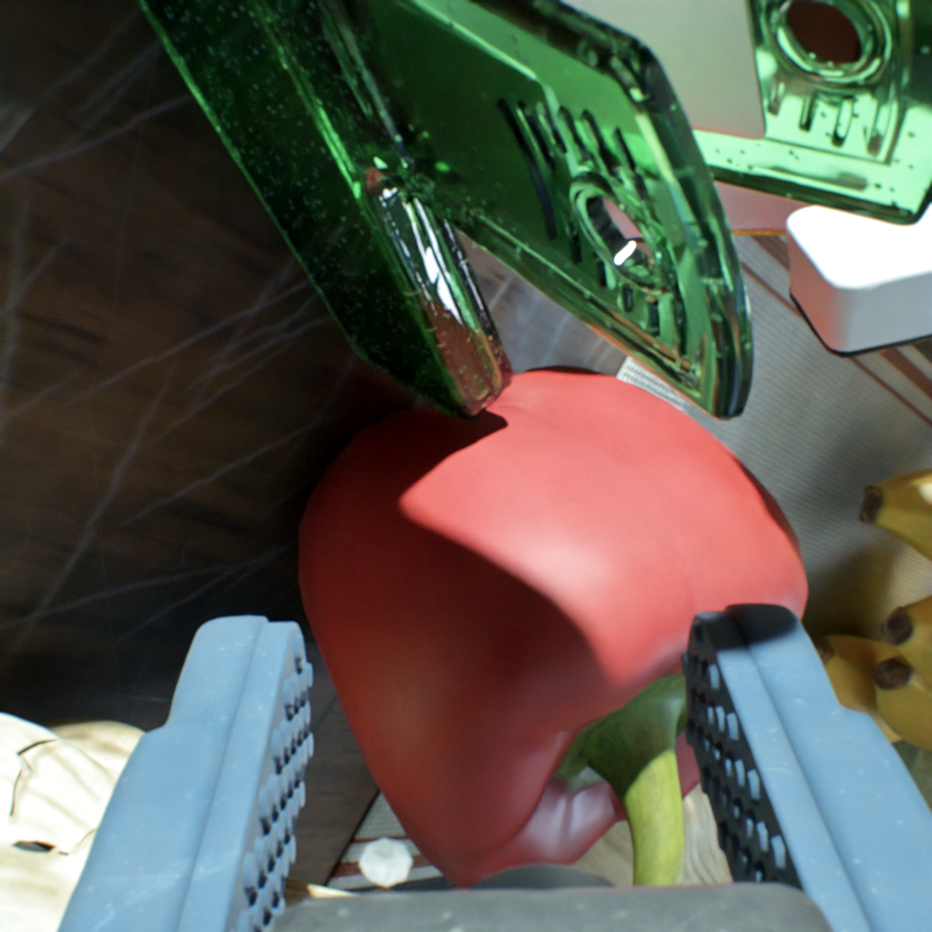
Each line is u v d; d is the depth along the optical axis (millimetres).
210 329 172
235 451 186
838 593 397
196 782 100
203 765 102
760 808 102
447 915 52
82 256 152
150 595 188
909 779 99
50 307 153
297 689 122
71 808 153
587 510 163
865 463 360
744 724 108
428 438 177
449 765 159
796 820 95
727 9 89
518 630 154
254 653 120
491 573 158
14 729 157
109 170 149
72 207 148
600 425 179
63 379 159
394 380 203
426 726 159
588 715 159
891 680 348
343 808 256
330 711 236
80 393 162
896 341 154
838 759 101
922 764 509
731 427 291
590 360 239
